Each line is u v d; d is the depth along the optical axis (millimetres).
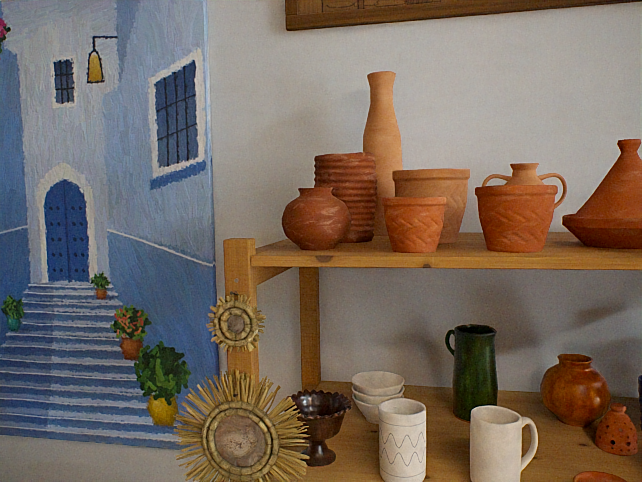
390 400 934
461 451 994
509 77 1243
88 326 1495
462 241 1045
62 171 1473
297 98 1349
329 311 1380
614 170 897
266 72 1360
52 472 1598
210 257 1404
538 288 1271
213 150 1407
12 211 1516
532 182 1094
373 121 1196
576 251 838
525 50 1231
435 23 1266
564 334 1268
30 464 1611
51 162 1478
